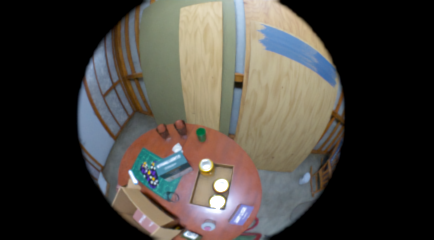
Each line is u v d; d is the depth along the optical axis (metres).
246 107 0.975
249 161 0.705
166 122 1.660
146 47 0.932
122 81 1.834
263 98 0.864
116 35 0.817
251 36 0.596
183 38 0.761
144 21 0.647
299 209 0.509
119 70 1.593
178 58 0.944
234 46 0.725
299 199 0.783
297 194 0.895
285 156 1.129
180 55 0.878
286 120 0.880
